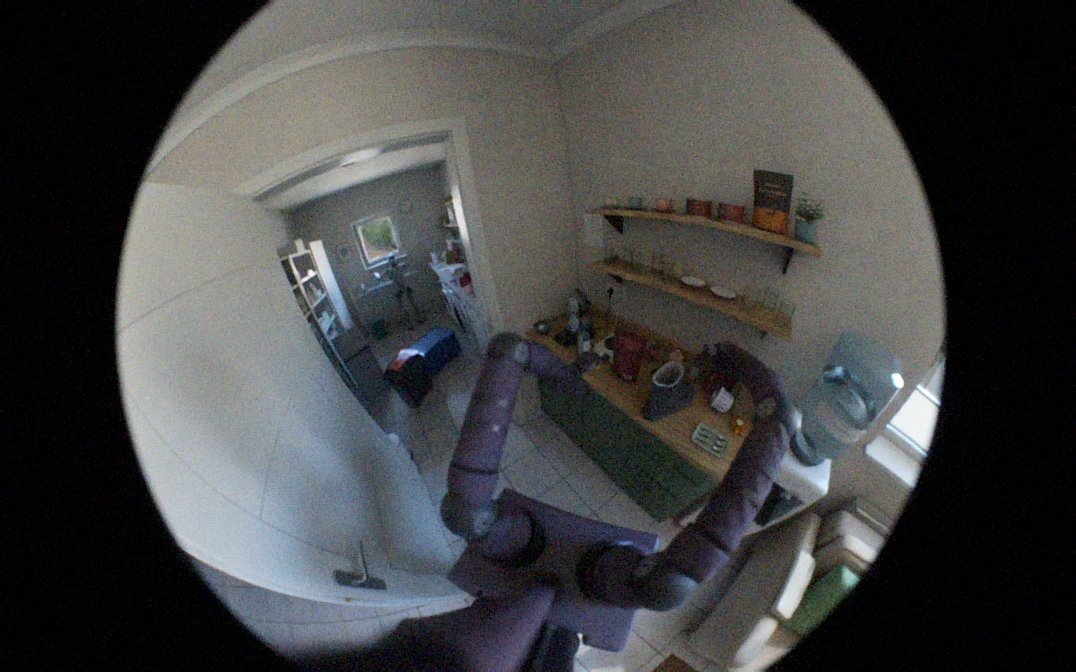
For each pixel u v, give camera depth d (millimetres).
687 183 681
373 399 2214
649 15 288
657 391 683
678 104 514
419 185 3298
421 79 564
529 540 365
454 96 681
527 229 1189
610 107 751
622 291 1241
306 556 183
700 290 744
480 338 2306
